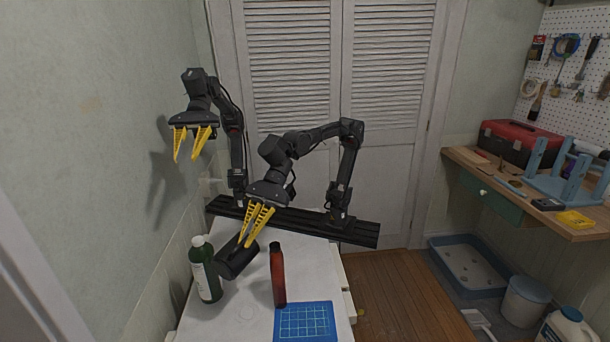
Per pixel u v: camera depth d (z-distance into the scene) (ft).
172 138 3.378
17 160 1.396
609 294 4.322
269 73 5.042
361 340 5.186
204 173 4.386
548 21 4.895
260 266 3.264
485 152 5.657
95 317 1.857
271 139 2.442
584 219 3.538
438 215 6.941
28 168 1.453
